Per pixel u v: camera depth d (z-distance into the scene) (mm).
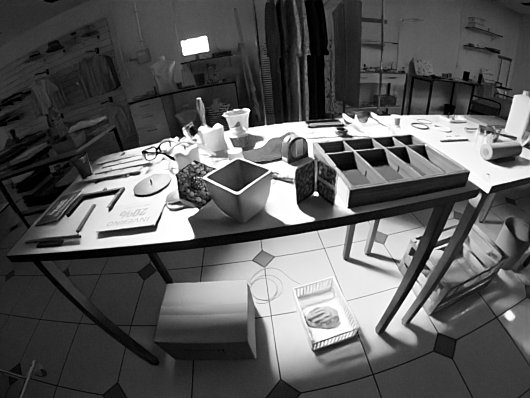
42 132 2749
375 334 927
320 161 416
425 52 3131
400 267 1189
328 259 1359
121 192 545
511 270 1008
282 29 1512
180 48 2801
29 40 2136
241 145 711
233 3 2556
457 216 1505
